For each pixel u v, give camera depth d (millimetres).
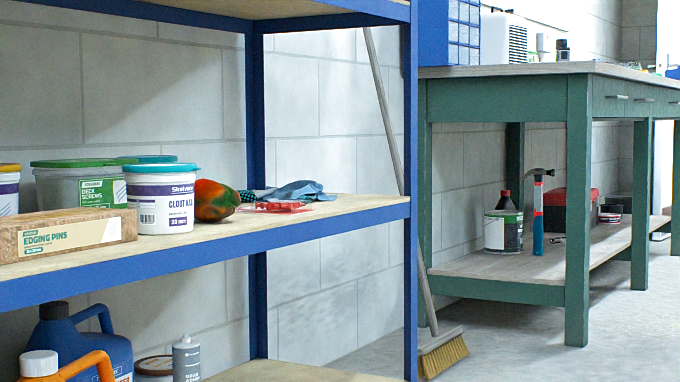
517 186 3867
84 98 1697
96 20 1717
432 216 3209
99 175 1520
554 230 3932
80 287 1083
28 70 1577
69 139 1667
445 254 3331
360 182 2707
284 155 2325
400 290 2989
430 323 2499
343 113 2597
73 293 1073
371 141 2762
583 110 2671
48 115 1621
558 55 2960
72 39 1665
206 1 1796
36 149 1599
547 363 2557
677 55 5210
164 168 1290
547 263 3086
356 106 2667
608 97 2862
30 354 1160
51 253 1102
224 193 1430
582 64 2633
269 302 2287
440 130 3246
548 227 3941
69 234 1127
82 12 1685
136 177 1296
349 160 2640
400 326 3000
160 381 1657
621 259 3676
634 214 3624
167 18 1861
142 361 1727
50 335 1459
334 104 2549
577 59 4935
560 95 2715
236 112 2131
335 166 2567
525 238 3744
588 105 2674
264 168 2154
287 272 2358
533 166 4277
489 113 2835
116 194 1526
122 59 1784
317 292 2501
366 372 2478
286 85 2321
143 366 1691
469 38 2960
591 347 2733
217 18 2011
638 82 3377
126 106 1799
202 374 2051
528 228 4242
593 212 4060
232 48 2108
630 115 3234
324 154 2508
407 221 1968
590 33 5174
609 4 5577
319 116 2476
